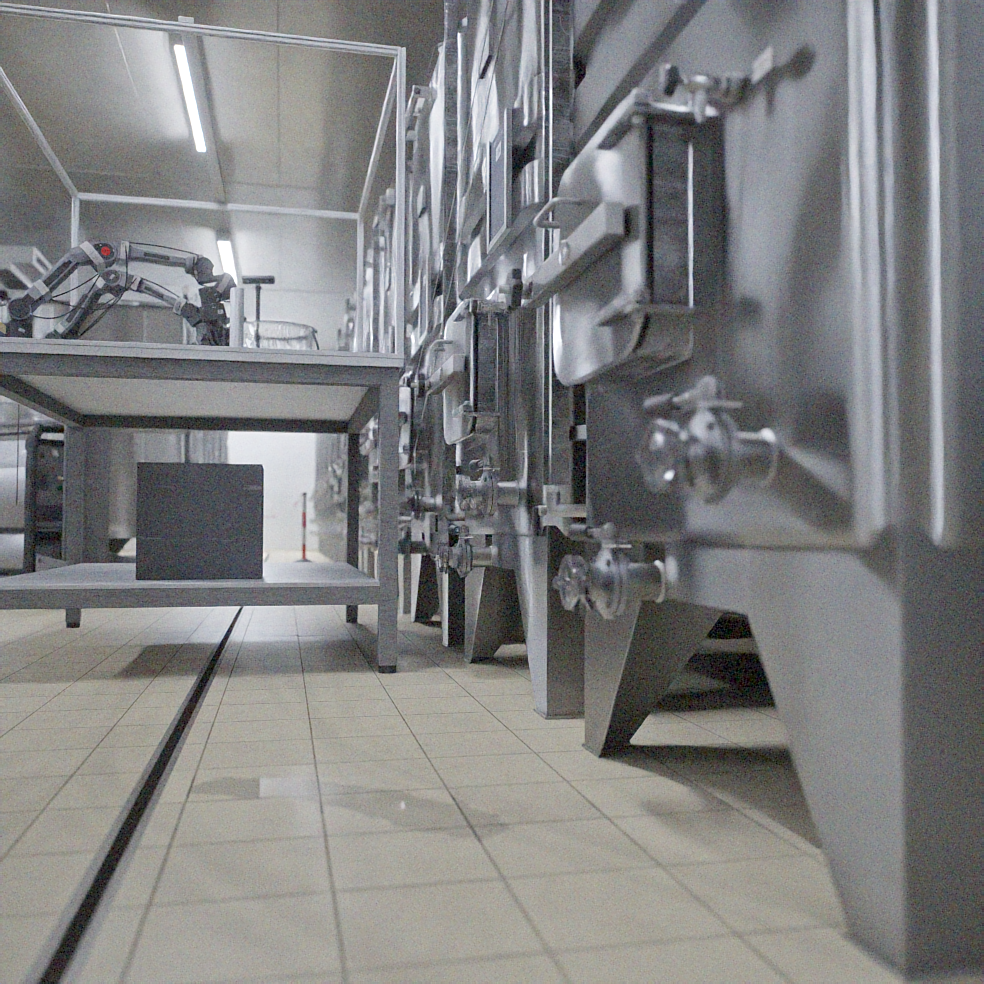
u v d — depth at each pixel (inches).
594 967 31.87
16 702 79.27
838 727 34.81
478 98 99.36
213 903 37.16
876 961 32.19
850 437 33.52
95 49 205.66
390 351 168.11
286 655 108.76
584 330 54.40
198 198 298.90
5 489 179.57
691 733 68.21
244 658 106.17
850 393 33.56
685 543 48.21
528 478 77.38
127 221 321.71
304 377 94.80
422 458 133.94
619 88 55.14
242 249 353.77
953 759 31.64
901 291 32.16
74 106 233.64
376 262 195.60
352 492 146.34
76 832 45.71
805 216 36.52
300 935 34.28
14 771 57.01
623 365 51.90
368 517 167.33
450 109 107.66
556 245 60.56
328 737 66.51
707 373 44.83
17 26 196.29
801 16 36.96
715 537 44.41
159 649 113.66
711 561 45.27
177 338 301.80
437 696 82.76
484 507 79.70
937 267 31.80
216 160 128.10
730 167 42.74
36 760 59.71
